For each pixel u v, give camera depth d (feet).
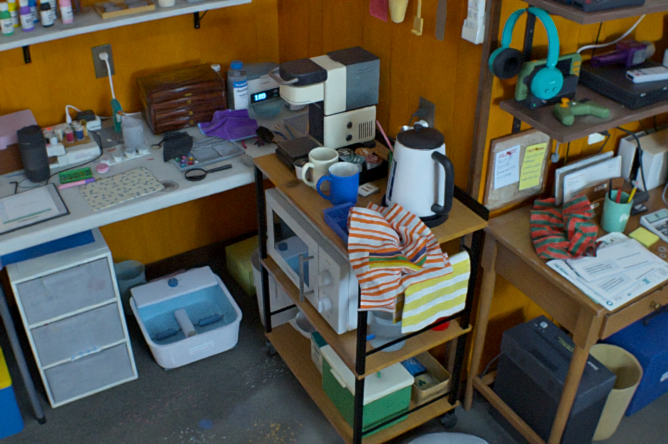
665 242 6.049
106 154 7.341
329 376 7.041
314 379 7.458
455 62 5.874
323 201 6.211
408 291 5.525
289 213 6.691
